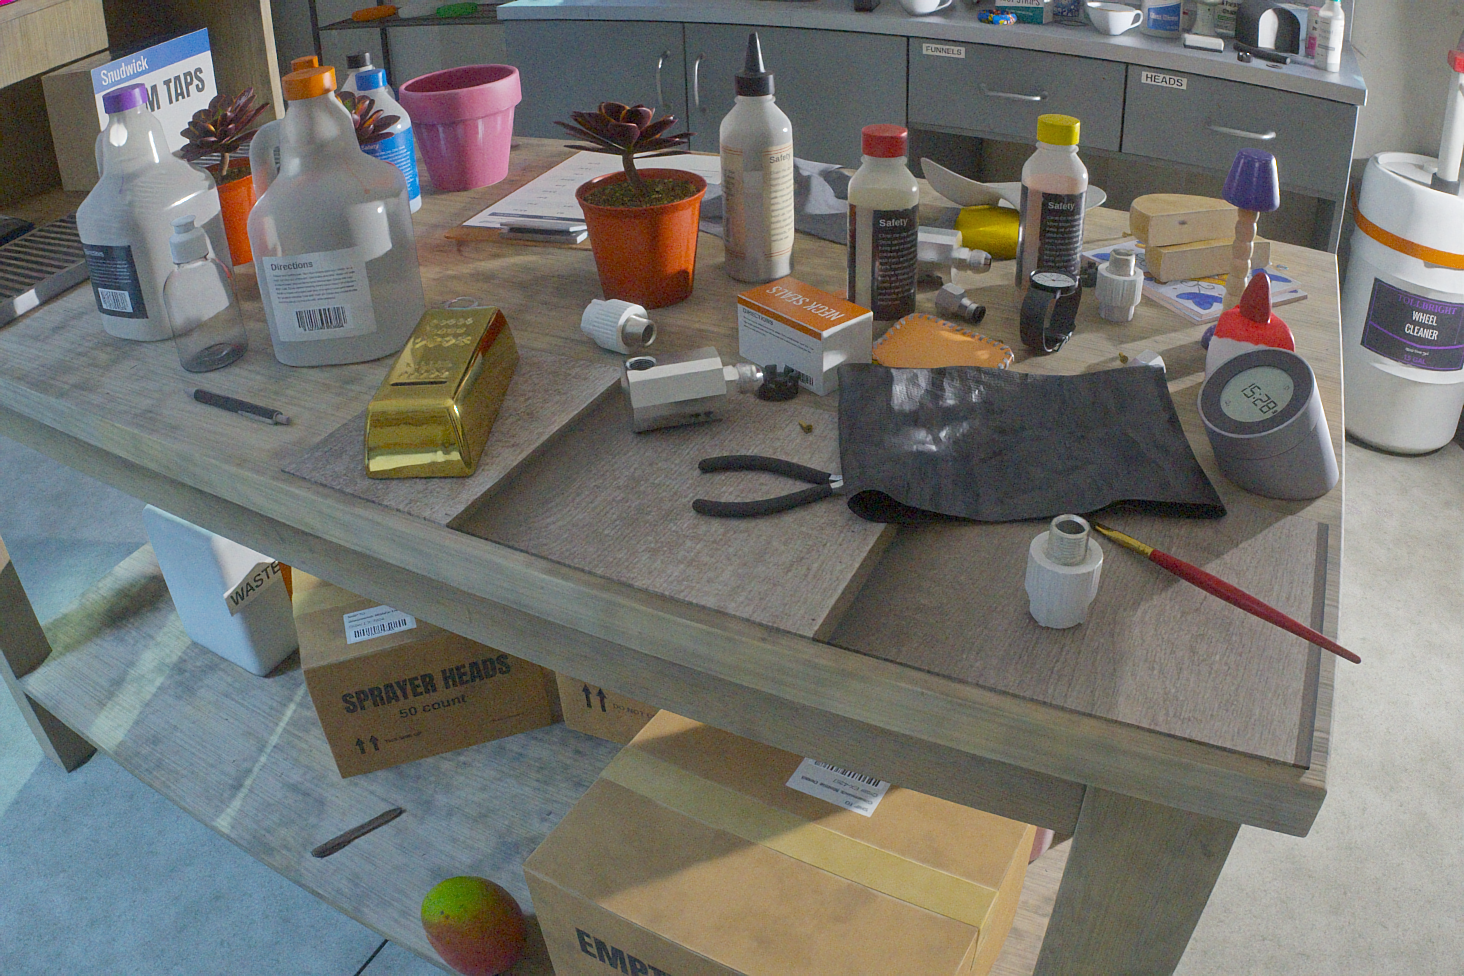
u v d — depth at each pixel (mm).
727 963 870
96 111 1317
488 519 659
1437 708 1660
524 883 1215
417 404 680
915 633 564
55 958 1270
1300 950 1296
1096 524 635
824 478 677
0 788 1544
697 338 866
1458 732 1605
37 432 972
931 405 732
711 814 1011
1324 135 1872
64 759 1582
